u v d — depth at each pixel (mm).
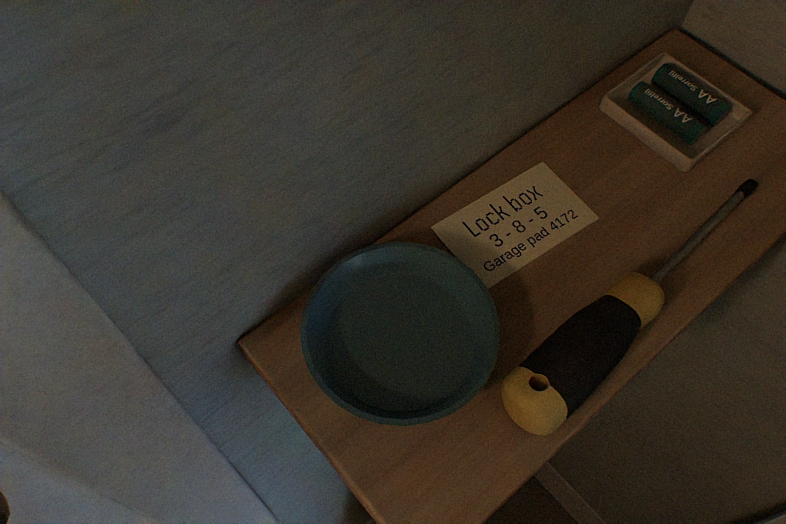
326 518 882
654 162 411
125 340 263
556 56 379
